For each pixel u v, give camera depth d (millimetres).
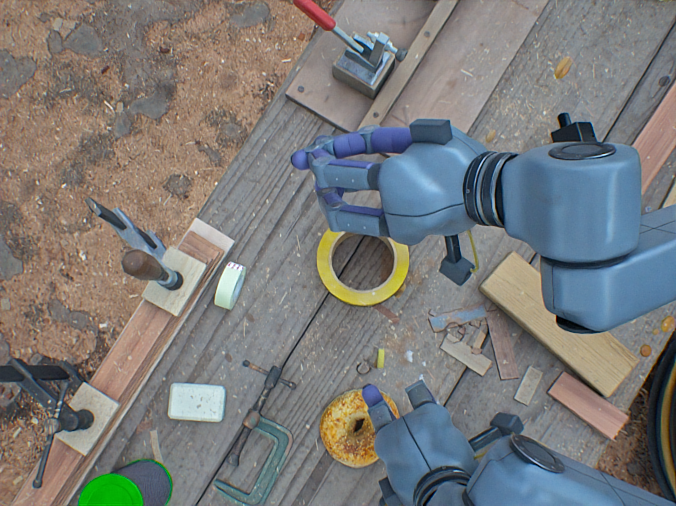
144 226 1904
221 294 1030
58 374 1077
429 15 1100
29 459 1850
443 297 1078
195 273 1029
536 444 697
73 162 1922
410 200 683
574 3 1119
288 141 1103
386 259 1084
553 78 1108
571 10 1118
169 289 1023
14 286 1892
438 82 1090
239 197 1095
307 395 1066
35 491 1014
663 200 1083
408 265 1035
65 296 1889
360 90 1080
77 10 1962
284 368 1072
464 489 701
